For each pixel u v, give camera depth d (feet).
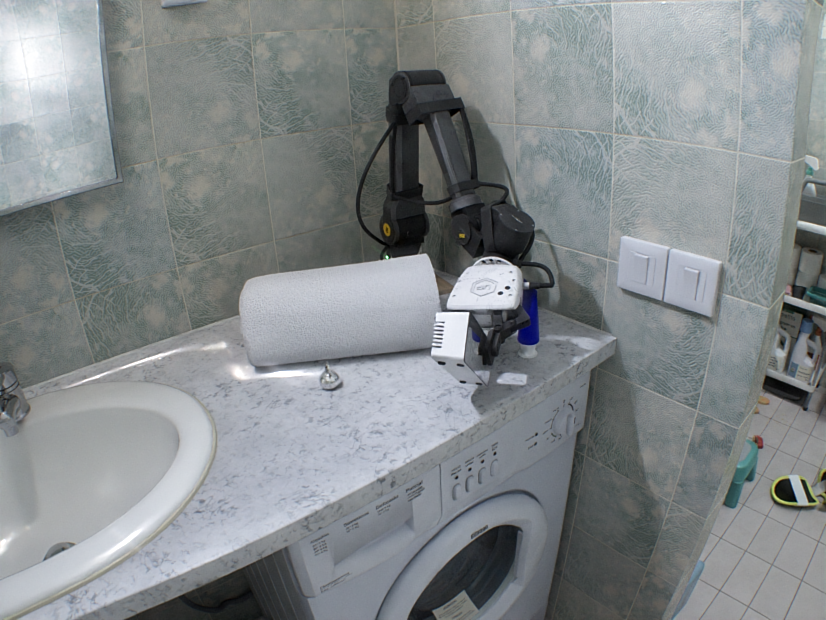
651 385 2.735
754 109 1.857
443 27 3.142
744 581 4.051
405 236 3.428
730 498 4.972
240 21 2.809
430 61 3.339
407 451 2.079
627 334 2.781
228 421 2.309
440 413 2.307
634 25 2.166
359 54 3.383
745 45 1.783
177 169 2.872
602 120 2.504
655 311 2.596
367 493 1.928
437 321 1.969
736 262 2.153
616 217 2.627
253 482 1.929
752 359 2.199
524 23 2.660
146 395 2.453
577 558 3.615
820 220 5.635
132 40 2.450
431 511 2.386
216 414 2.362
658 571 2.988
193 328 3.222
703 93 2.025
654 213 2.439
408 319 2.707
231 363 2.811
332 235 3.689
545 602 3.902
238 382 2.624
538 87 2.747
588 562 3.527
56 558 1.444
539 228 3.071
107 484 2.334
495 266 2.605
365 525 2.127
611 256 2.725
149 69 2.573
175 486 1.845
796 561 4.112
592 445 3.214
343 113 3.454
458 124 3.330
